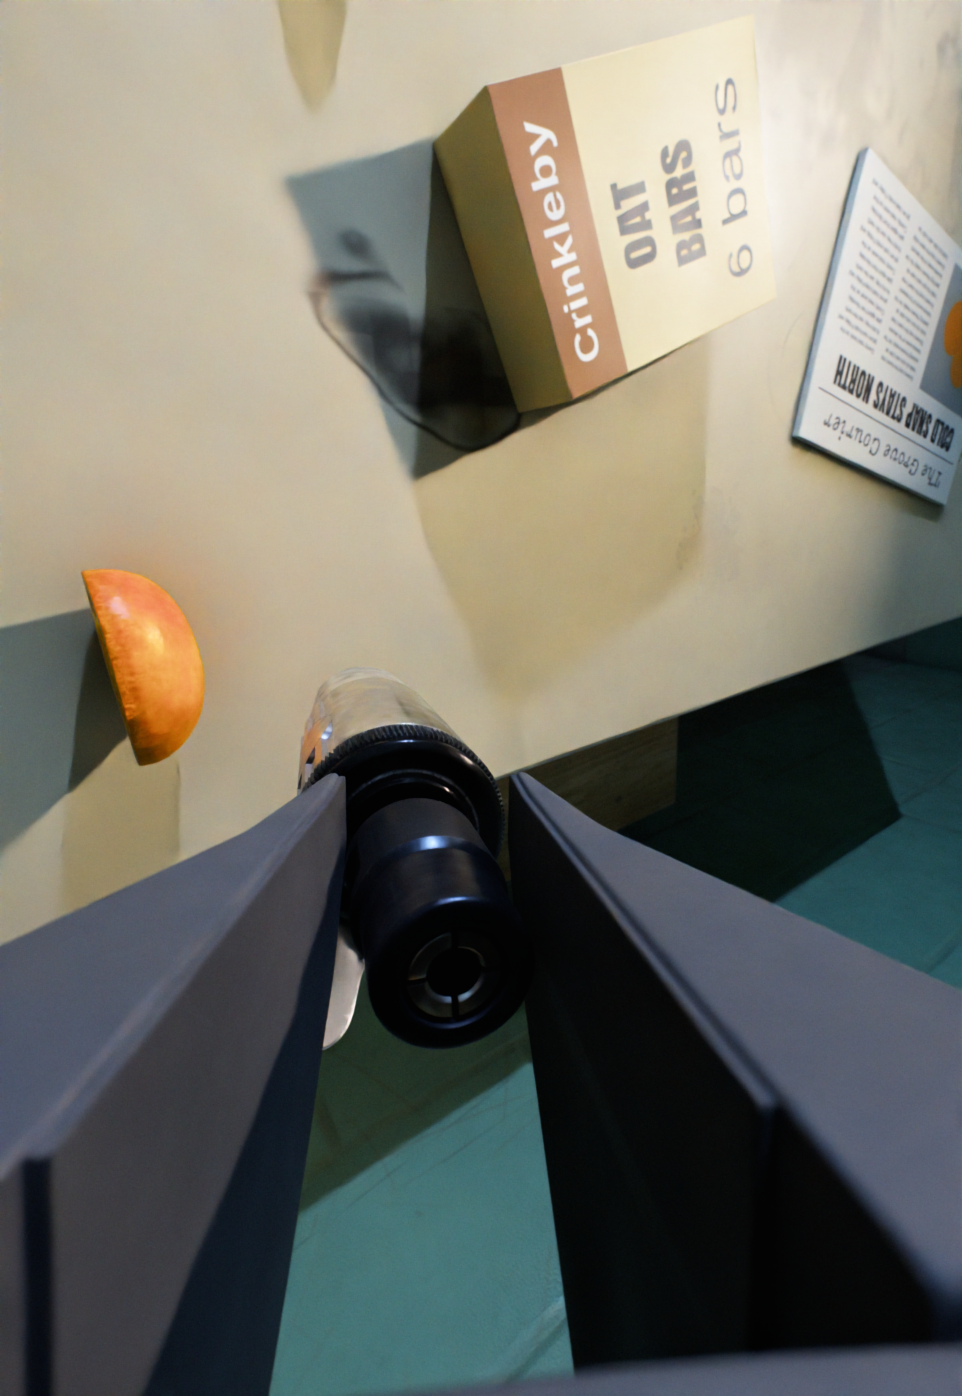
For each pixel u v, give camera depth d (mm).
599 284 288
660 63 278
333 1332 445
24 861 255
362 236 268
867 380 492
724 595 467
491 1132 570
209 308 244
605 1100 51
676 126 290
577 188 270
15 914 258
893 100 436
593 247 281
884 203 449
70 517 236
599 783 879
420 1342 437
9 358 216
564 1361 423
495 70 283
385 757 103
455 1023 71
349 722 120
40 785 252
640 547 406
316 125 250
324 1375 426
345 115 254
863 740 1343
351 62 252
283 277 256
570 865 62
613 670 420
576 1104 60
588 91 262
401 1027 69
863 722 1439
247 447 264
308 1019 70
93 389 230
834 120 409
